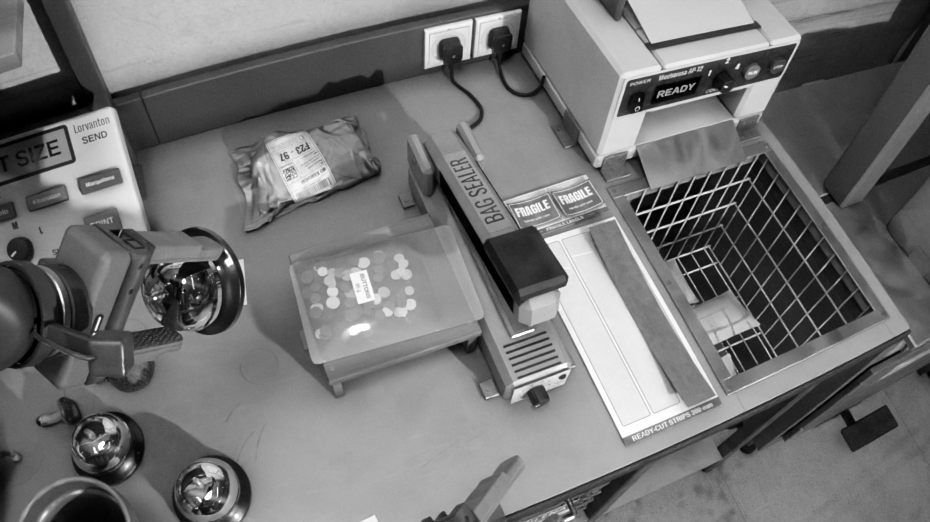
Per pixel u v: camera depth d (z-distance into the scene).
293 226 1.054
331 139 1.085
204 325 0.612
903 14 1.731
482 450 0.893
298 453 0.876
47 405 0.880
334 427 0.897
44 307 0.409
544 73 1.204
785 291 1.423
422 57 1.198
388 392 0.927
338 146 1.079
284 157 1.071
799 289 1.377
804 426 1.504
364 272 0.914
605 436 0.911
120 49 0.986
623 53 0.985
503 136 1.169
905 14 1.735
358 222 1.064
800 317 1.397
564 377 0.902
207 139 1.134
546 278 0.792
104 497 0.739
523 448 0.897
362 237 0.972
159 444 0.867
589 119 1.094
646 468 1.208
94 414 0.828
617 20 1.023
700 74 1.023
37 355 0.413
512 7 1.181
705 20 1.027
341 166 1.068
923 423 1.847
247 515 0.830
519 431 0.909
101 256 0.449
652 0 1.024
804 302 1.372
